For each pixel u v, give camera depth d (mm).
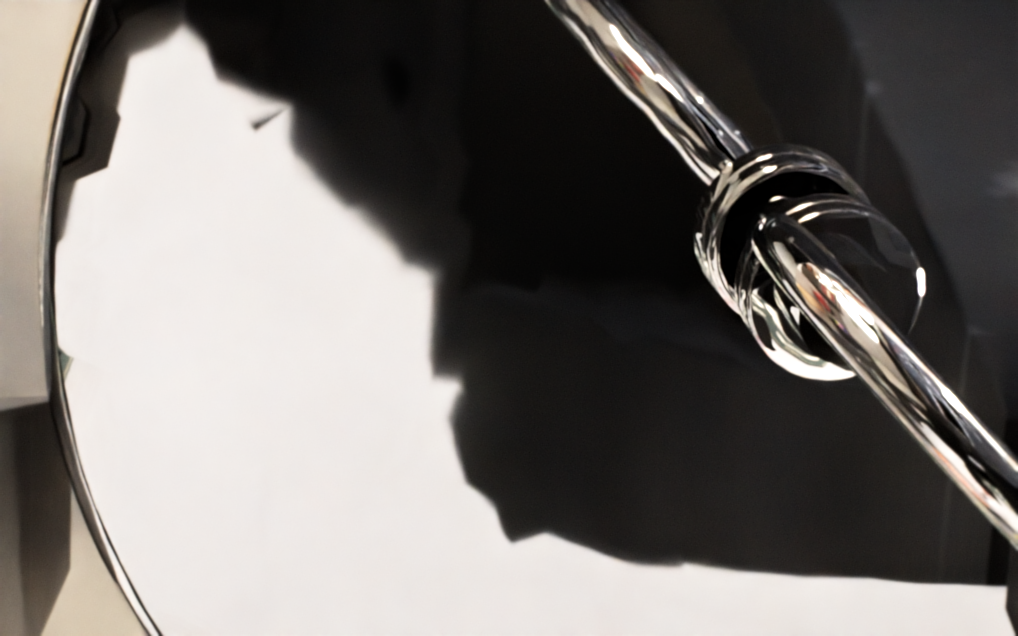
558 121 127
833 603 138
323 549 131
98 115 120
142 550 128
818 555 138
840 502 137
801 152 130
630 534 135
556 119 127
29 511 129
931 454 103
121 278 124
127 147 121
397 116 125
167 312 125
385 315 129
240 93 122
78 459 126
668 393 134
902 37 129
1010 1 129
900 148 131
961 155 132
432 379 130
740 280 128
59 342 124
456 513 133
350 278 127
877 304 124
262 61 122
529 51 126
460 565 134
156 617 129
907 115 130
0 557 125
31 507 129
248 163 124
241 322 127
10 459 125
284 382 128
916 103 130
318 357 128
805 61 129
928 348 135
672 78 128
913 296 128
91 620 320
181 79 121
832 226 126
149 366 126
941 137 131
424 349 130
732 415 135
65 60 119
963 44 129
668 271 131
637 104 128
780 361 128
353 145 125
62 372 124
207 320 126
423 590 134
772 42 128
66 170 121
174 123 122
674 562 136
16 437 126
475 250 129
